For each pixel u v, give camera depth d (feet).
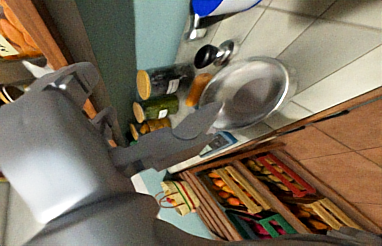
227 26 0.834
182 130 0.195
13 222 3.273
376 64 0.460
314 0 0.517
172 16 1.048
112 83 1.511
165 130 0.203
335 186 2.346
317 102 0.624
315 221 2.360
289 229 2.085
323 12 0.510
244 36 0.775
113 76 1.425
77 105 0.269
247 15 0.722
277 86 0.727
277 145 2.761
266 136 0.902
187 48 1.211
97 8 0.881
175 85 1.303
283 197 2.857
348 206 2.117
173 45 1.283
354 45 0.482
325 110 0.612
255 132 0.962
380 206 1.982
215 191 3.296
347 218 2.132
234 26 0.800
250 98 0.884
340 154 2.128
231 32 0.828
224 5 0.623
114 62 1.277
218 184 2.855
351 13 0.462
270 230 2.088
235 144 1.177
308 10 0.539
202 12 0.681
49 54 0.534
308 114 0.669
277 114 0.791
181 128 0.198
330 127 2.102
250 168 3.374
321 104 0.615
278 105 0.614
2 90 0.884
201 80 1.057
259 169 2.979
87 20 0.925
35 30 0.453
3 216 3.275
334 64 0.538
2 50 0.642
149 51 1.271
